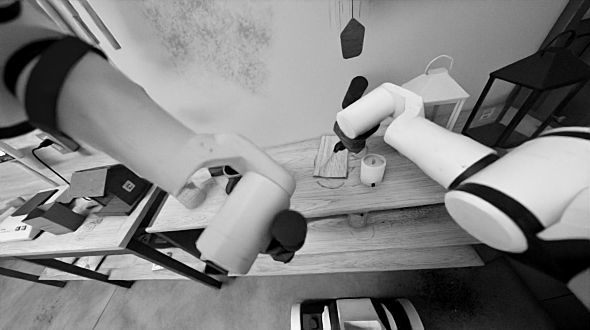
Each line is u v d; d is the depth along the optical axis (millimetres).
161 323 1185
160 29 544
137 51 589
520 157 178
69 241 766
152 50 586
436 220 764
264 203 186
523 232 151
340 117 374
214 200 725
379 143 694
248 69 621
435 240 714
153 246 1388
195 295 1256
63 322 1374
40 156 979
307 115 740
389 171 593
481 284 897
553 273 149
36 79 114
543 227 151
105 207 847
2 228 895
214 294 1227
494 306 832
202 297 1234
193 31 545
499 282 883
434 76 459
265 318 1055
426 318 871
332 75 623
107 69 141
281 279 1182
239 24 529
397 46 552
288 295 1107
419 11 489
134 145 142
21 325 1454
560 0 455
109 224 771
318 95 677
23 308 1570
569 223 140
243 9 504
